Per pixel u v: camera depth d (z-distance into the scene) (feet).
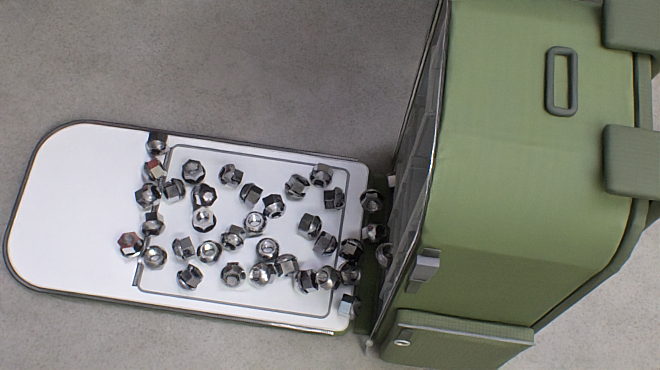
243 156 2.610
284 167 2.601
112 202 2.521
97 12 2.881
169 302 2.395
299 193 2.503
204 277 2.430
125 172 2.567
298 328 2.382
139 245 2.411
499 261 1.563
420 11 2.962
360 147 2.708
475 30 1.543
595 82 1.508
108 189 2.539
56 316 2.409
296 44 2.870
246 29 2.886
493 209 1.456
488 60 1.516
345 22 2.923
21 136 2.656
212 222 2.447
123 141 2.613
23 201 2.506
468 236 1.497
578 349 2.454
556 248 1.494
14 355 2.353
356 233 2.522
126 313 2.424
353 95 2.793
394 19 2.940
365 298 2.480
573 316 2.498
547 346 2.453
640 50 1.523
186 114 2.725
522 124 1.460
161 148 2.540
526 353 2.440
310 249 2.487
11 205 2.551
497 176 1.441
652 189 1.381
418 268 1.601
